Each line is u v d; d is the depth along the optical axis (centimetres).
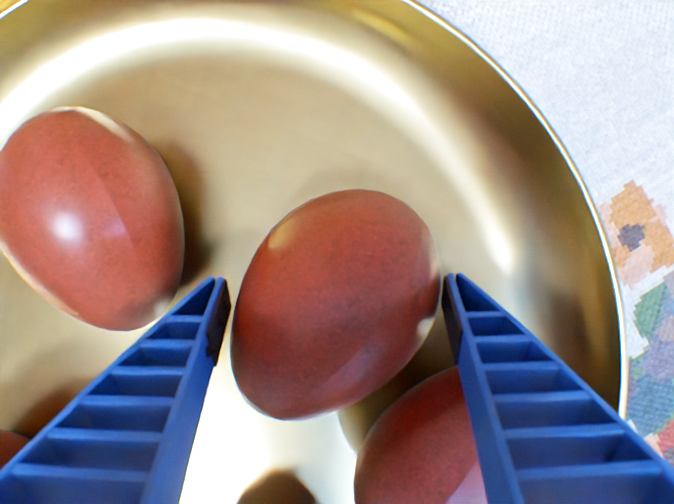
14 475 9.5
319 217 14.0
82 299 14.7
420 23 16.1
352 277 13.0
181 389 11.4
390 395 18.9
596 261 16.0
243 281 14.9
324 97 18.6
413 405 15.0
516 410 11.0
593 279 16.4
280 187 18.8
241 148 18.9
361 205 14.3
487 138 17.5
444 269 18.6
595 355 16.8
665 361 18.5
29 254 13.8
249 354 13.8
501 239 18.3
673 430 18.6
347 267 13.1
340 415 19.1
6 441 16.6
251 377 13.9
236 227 19.0
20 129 14.1
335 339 13.0
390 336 13.4
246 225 19.0
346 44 17.9
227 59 18.7
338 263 13.1
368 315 13.1
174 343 12.7
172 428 10.4
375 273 13.2
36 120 14.2
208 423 19.5
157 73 18.9
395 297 13.3
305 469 19.3
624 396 15.6
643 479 9.3
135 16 18.1
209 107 18.9
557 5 18.2
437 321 18.7
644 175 18.3
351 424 19.1
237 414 19.4
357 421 19.1
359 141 18.6
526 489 9.4
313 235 13.7
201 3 17.9
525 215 17.8
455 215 18.5
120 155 14.4
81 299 14.7
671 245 18.3
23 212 13.3
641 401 18.7
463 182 18.3
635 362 18.6
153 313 16.5
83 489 9.6
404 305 13.5
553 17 18.2
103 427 11.6
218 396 19.4
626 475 9.2
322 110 18.6
